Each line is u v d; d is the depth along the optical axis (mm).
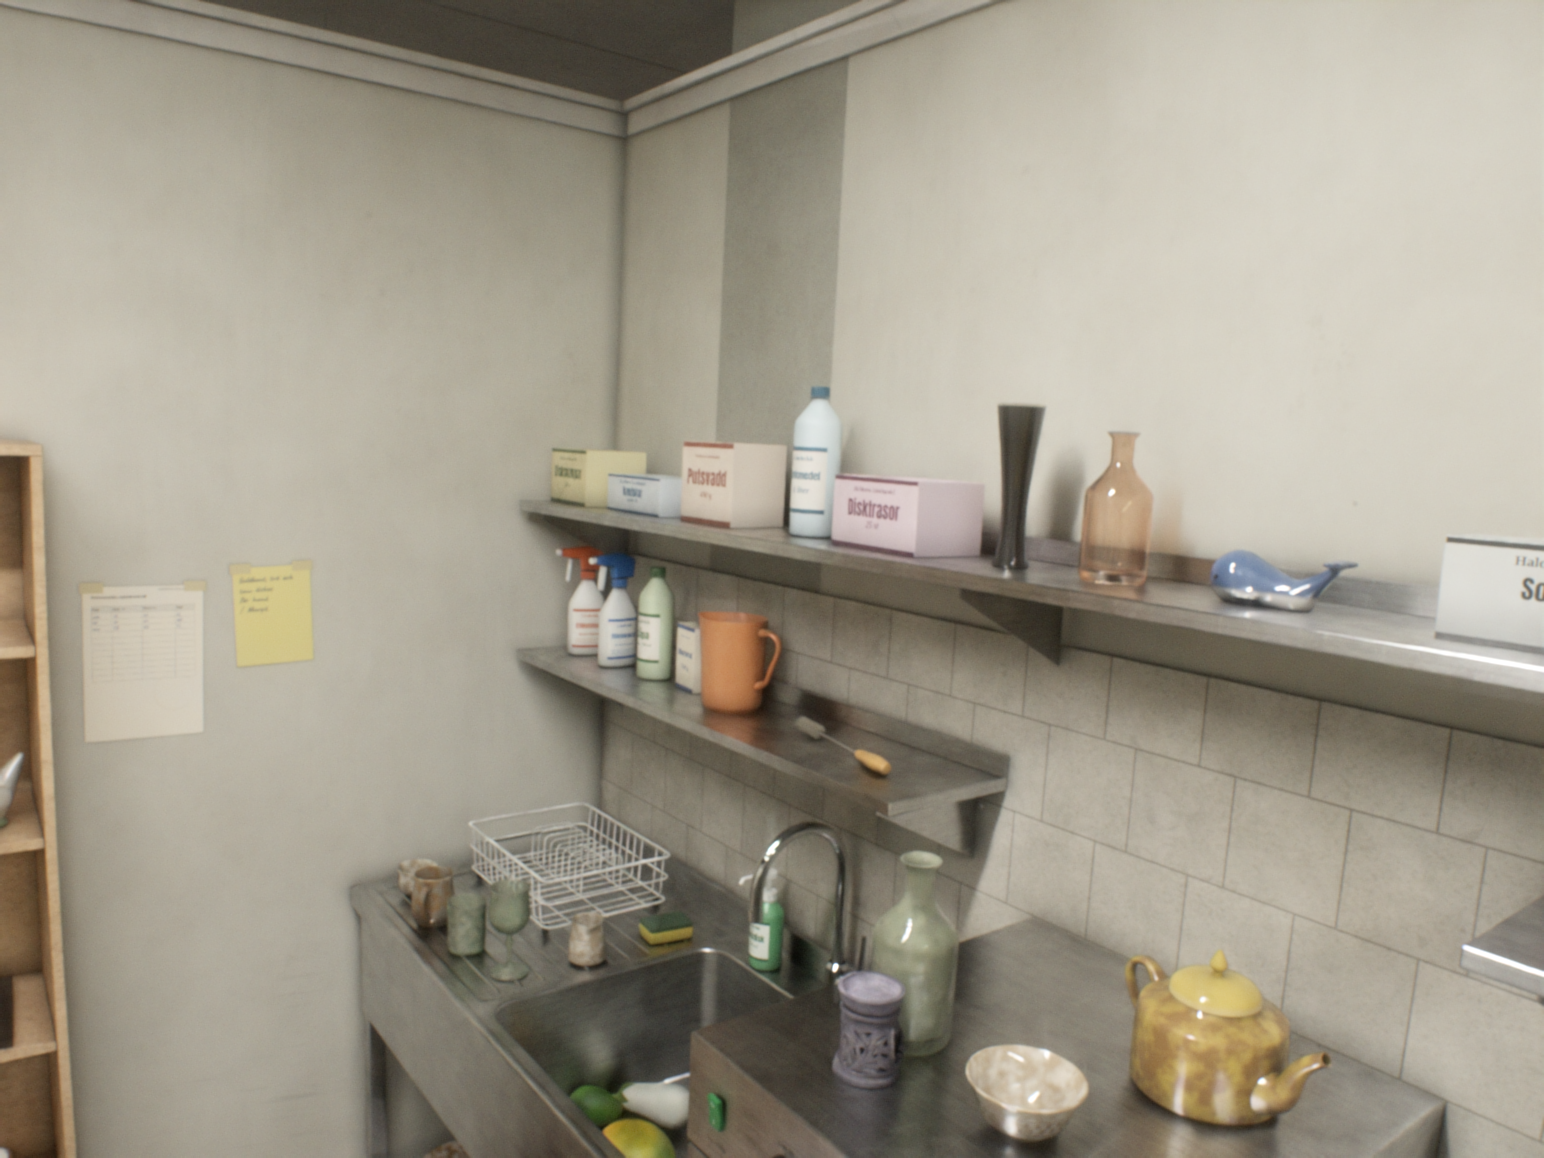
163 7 1965
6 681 1959
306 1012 2382
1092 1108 1178
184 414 2091
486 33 4435
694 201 2356
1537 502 1131
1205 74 1411
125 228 1989
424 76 2265
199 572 2144
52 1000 1845
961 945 1567
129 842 2126
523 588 2569
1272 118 1343
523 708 2609
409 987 2127
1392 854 1253
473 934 2101
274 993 2335
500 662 2558
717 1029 1309
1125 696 1537
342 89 2184
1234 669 1415
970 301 1750
